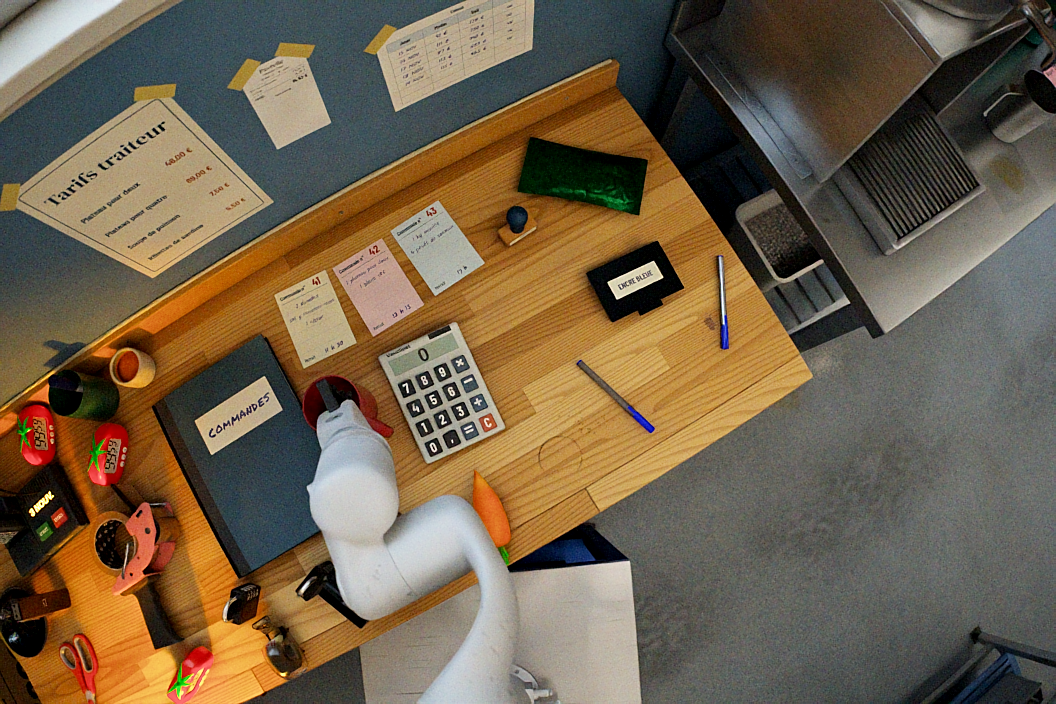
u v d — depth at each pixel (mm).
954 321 1752
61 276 660
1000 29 557
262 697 1521
